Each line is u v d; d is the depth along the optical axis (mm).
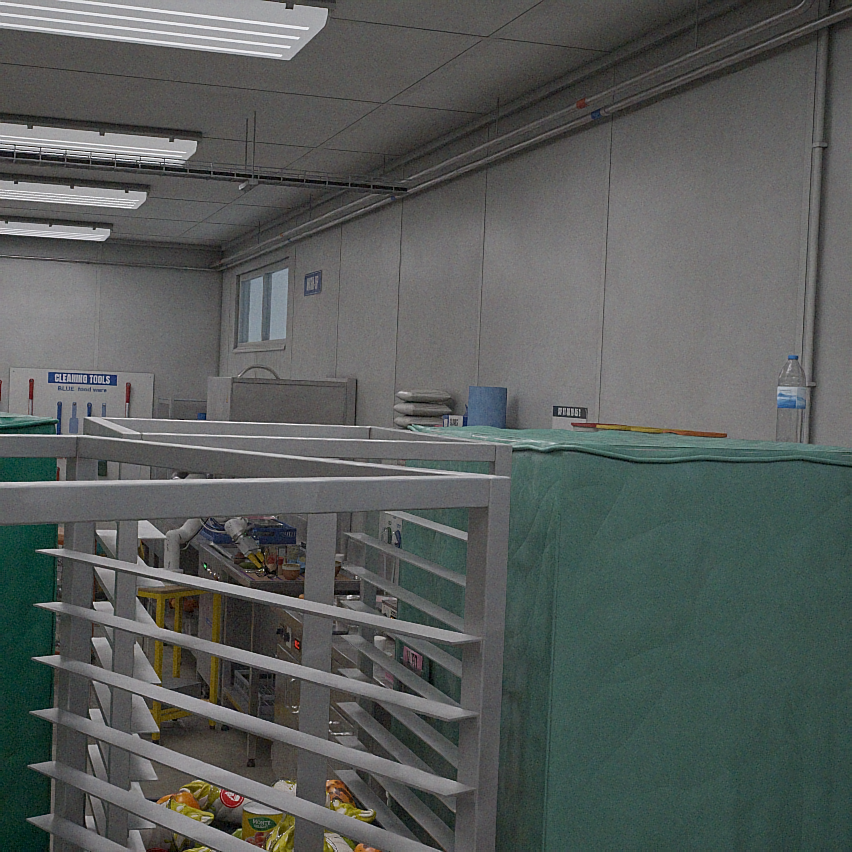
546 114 5361
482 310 5963
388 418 7243
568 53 4803
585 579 1975
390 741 2329
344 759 1249
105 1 4057
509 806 2063
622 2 4159
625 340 4653
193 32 4374
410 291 6950
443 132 6363
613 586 1989
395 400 7134
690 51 4047
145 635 1469
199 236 11367
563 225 5173
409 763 2197
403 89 5488
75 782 1581
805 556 2081
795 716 2089
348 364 8041
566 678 1970
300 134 6565
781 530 2068
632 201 4637
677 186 4343
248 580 6869
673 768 2019
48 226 10534
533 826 1991
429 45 4773
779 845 2089
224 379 7809
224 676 7598
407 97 5635
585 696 1982
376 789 5066
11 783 2126
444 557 2377
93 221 10597
